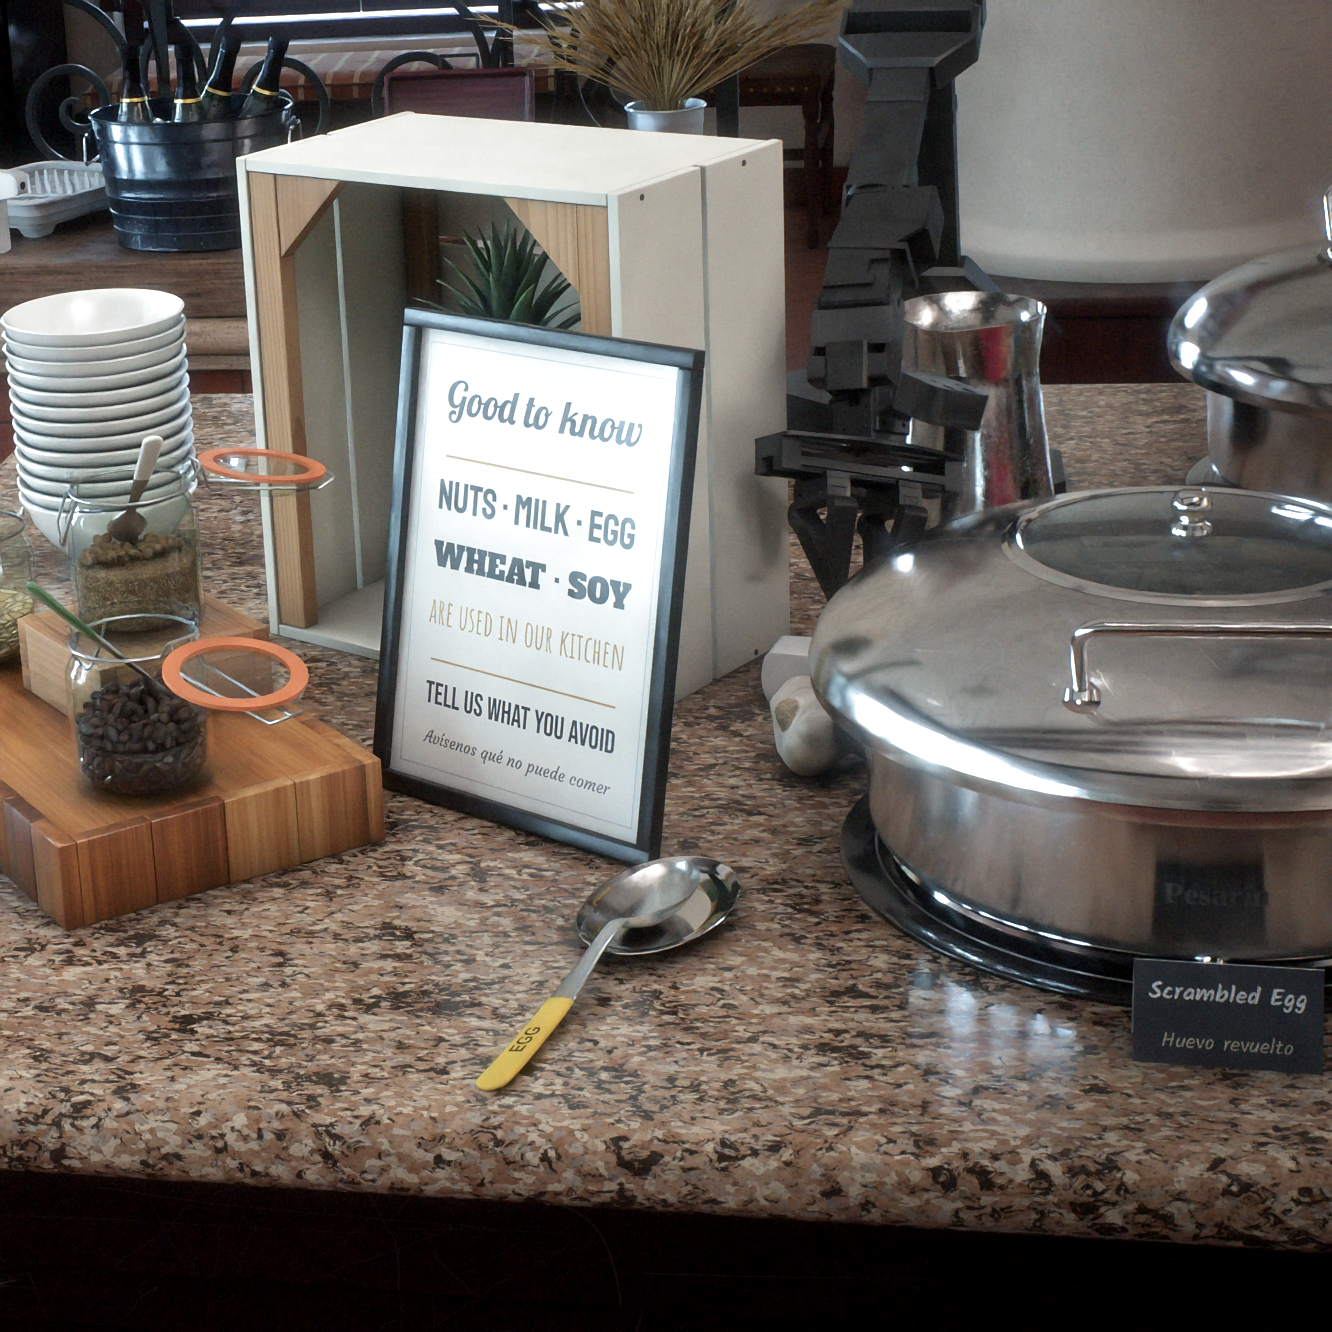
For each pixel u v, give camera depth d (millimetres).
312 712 1951
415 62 7602
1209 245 4605
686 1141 1382
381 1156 1418
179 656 1637
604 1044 1472
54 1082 1479
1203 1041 1403
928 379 1835
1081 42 4582
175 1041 1512
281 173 1976
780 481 1970
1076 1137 1349
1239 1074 1393
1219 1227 1319
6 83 7579
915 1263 1413
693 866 1612
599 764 1692
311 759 1730
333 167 1940
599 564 1681
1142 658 1453
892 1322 1426
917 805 1556
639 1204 1393
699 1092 1417
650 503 1651
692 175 1834
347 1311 1519
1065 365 4606
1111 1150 1337
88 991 1575
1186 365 2161
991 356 1998
